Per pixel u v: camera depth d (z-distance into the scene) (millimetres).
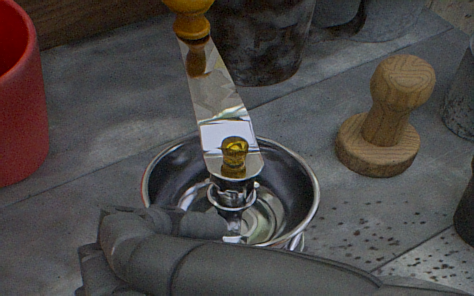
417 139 409
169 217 169
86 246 172
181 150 336
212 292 120
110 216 152
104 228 148
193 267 121
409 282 118
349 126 407
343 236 383
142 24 462
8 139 327
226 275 119
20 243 352
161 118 415
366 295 113
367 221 391
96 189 378
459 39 501
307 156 414
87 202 372
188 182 357
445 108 438
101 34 451
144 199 311
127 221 146
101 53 441
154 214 165
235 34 395
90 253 166
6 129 319
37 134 349
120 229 140
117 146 398
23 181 374
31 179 376
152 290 126
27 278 341
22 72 298
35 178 377
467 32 889
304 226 315
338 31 448
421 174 418
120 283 136
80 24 437
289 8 382
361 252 378
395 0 450
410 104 355
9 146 333
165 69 440
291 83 449
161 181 338
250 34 394
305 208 341
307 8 395
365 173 407
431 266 379
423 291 114
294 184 352
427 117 448
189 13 298
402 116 374
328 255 374
